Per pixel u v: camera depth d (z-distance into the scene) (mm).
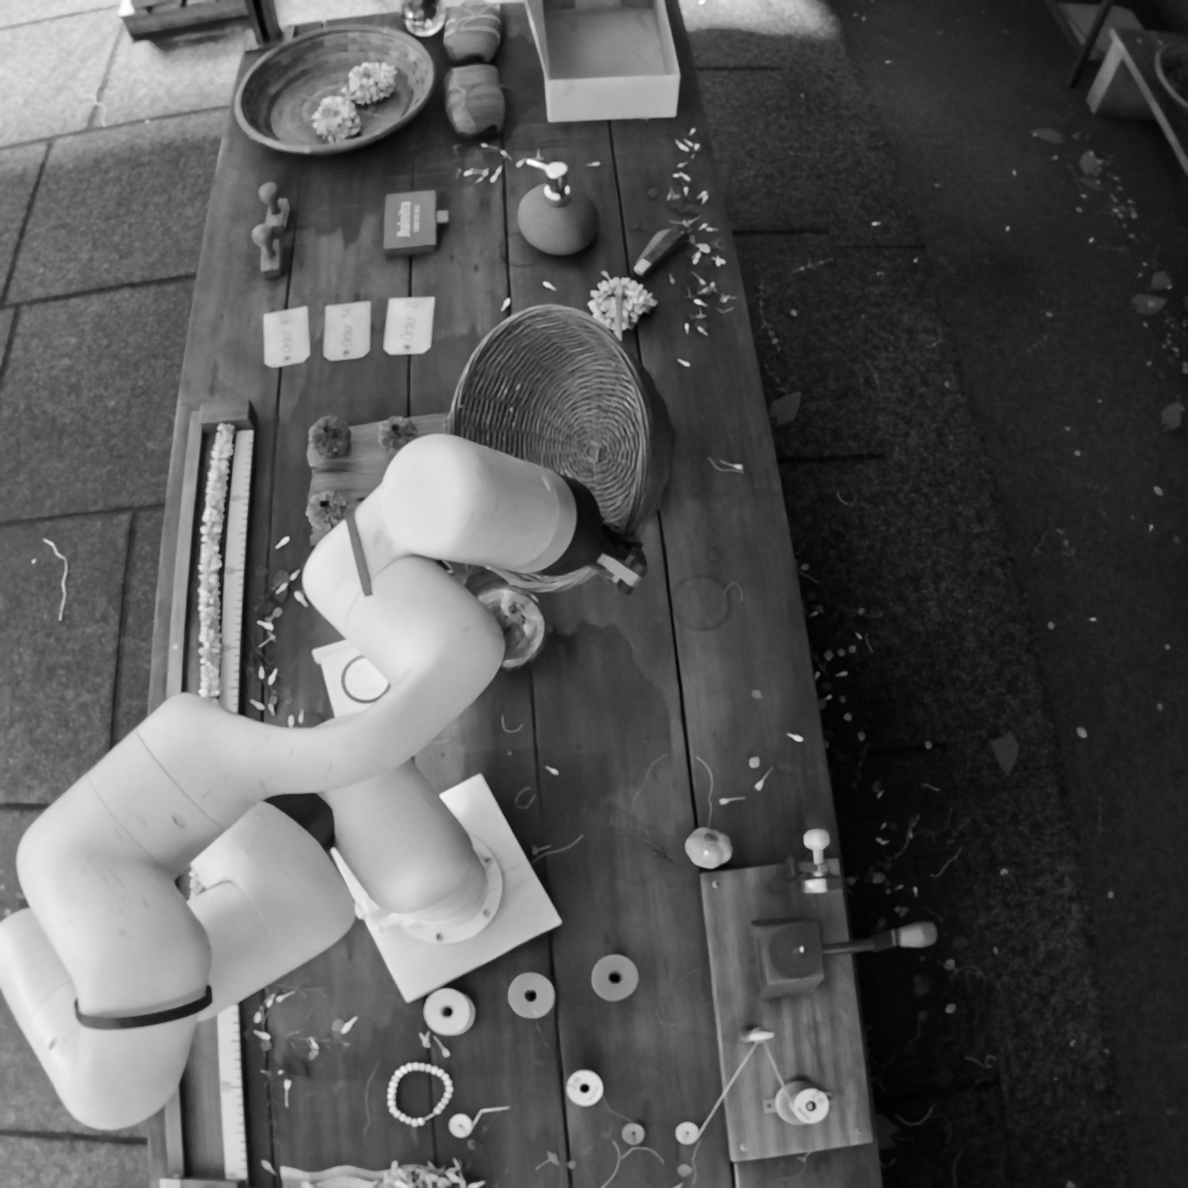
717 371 1360
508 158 1511
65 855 547
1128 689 1957
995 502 2111
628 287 1369
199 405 1333
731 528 1271
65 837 554
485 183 1489
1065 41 2756
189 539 1226
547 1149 994
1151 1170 1595
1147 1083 1658
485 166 1504
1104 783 1882
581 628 1218
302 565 1241
